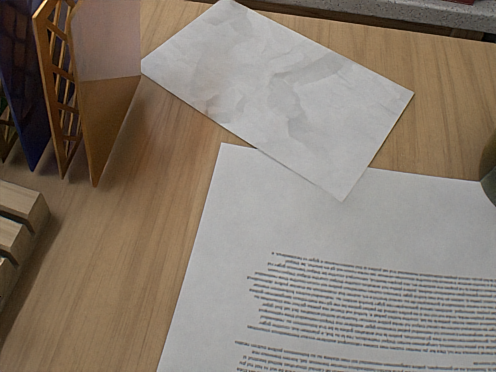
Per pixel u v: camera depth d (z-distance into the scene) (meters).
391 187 0.357
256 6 0.625
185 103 0.434
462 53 0.467
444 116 0.408
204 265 0.319
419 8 0.532
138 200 0.361
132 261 0.323
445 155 0.376
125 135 0.409
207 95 0.439
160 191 0.367
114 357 0.271
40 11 0.263
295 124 0.410
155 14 0.529
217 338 0.279
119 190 0.368
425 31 0.582
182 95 0.439
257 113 0.421
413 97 0.427
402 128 0.401
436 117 0.407
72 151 0.377
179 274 0.315
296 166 0.377
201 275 0.314
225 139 0.403
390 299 0.289
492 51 0.466
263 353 0.270
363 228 0.333
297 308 0.291
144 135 0.408
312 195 0.358
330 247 0.324
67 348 0.275
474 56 0.462
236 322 0.287
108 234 0.340
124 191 0.368
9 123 0.376
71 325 0.287
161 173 0.380
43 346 0.275
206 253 0.326
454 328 0.266
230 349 0.273
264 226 0.340
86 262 0.323
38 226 0.332
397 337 0.268
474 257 0.304
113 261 0.323
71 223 0.346
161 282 0.311
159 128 0.414
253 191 0.363
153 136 0.407
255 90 0.441
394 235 0.326
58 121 0.330
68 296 0.303
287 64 0.465
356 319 0.281
